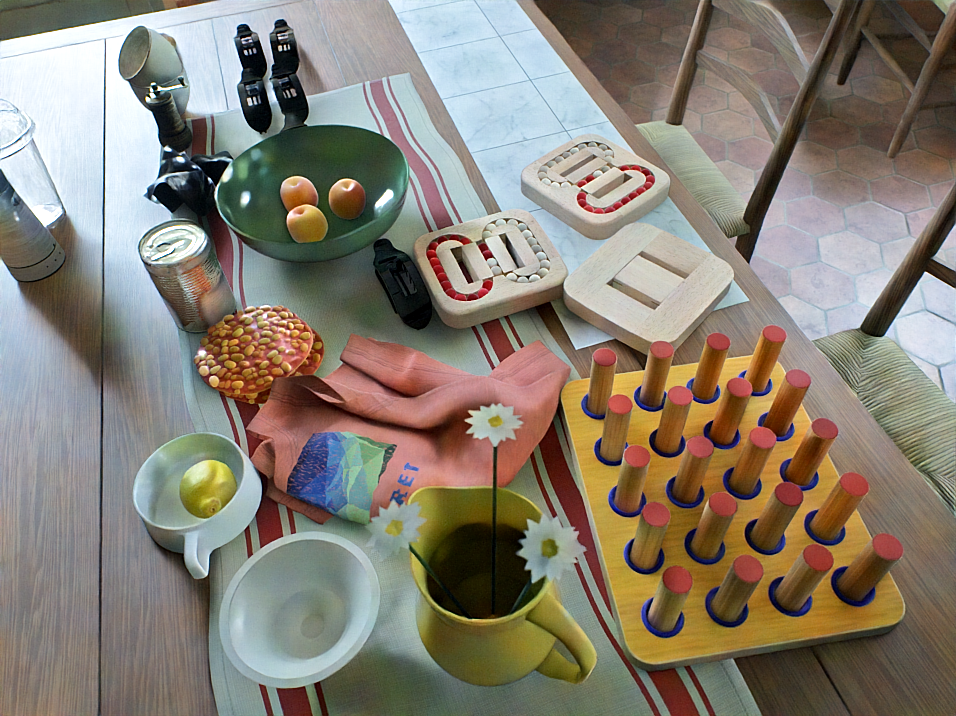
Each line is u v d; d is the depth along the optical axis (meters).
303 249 0.849
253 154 0.970
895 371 1.163
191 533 0.656
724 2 1.400
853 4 1.100
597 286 0.842
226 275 0.924
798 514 0.664
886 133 2.301
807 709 0.580
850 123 2.343
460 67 1.212
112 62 1.280
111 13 2.858
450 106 1.141
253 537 0.695
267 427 0.756
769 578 0.628
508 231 0.910
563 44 1.245
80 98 1.209
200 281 0.812
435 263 0.883
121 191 1.046
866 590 0.599
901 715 0.574
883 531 0.670
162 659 0.629
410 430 0.747
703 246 0.917
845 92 2.453
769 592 0.619
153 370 0.833
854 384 1.158
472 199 0.995
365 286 0.900
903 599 0.631
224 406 0.794
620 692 0.594
